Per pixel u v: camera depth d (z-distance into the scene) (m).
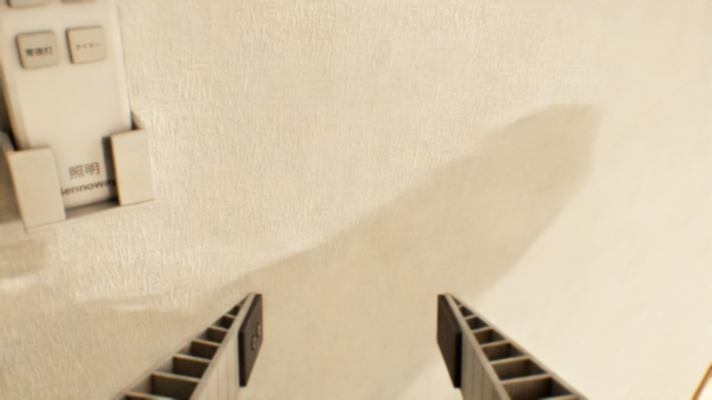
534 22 0.377
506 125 0.412
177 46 0.266
